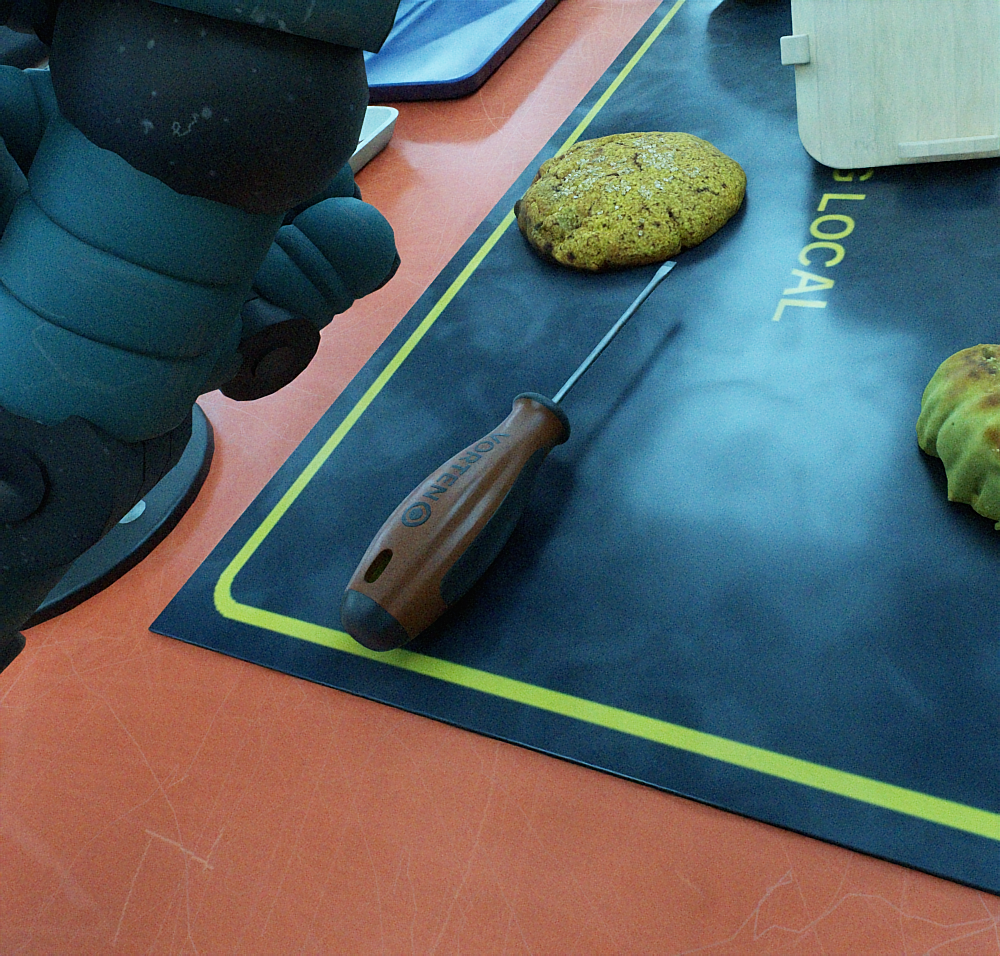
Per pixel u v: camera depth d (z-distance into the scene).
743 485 0.241
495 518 0.227
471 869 0.184
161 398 0.076
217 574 0.257
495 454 0.236
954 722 0.184
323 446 0.289
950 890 0.164
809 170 0.348
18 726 0.235
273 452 0.294
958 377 0.221
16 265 0.070
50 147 0.069
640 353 0.289
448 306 0.332
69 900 0.197
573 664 0.212
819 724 0.189
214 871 0.195
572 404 0.278
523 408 0.250
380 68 0.521
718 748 0.190
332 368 0.321
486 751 0.202
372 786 0.202
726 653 0.206
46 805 0.216
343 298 0.122
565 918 0.174
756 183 0.349
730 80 0.419
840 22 0.323
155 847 0.202
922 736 0.183
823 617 0.207
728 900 0.170
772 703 0.195
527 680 0.211
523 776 0.196
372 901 0.184
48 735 0.231
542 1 0.516
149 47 0.064
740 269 0.311
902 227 0.309
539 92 0.458
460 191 0.398
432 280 0.350
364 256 0.122
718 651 0.207
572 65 0.474
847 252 0.305
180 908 0.191
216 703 0.227
